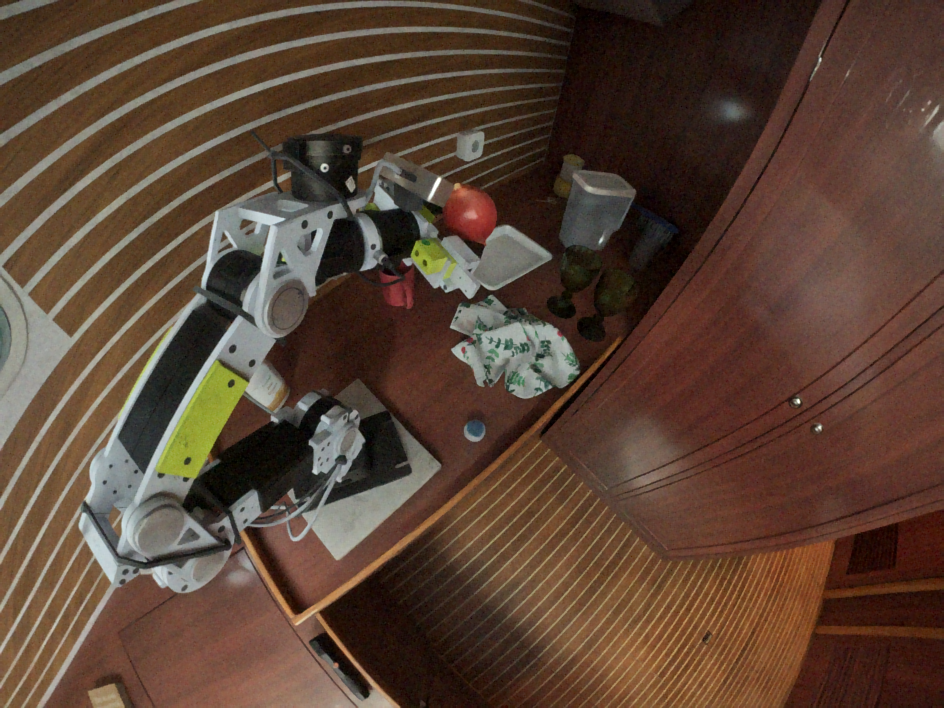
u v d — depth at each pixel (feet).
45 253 0.598
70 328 0.844
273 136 1.336
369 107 1.664
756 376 1.586
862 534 2.569
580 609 3.292
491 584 3.492
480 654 2.982
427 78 1.816
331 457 1.214
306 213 0.616
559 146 3.772
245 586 1.674
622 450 3.204
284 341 0.741
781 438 1.543
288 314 0.678
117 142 0.683
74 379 0.932
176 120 0.873
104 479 0.450
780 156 0.850
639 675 2.668
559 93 3.204
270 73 1.063
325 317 2.332
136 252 1.051
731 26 1.214
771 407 1.559
